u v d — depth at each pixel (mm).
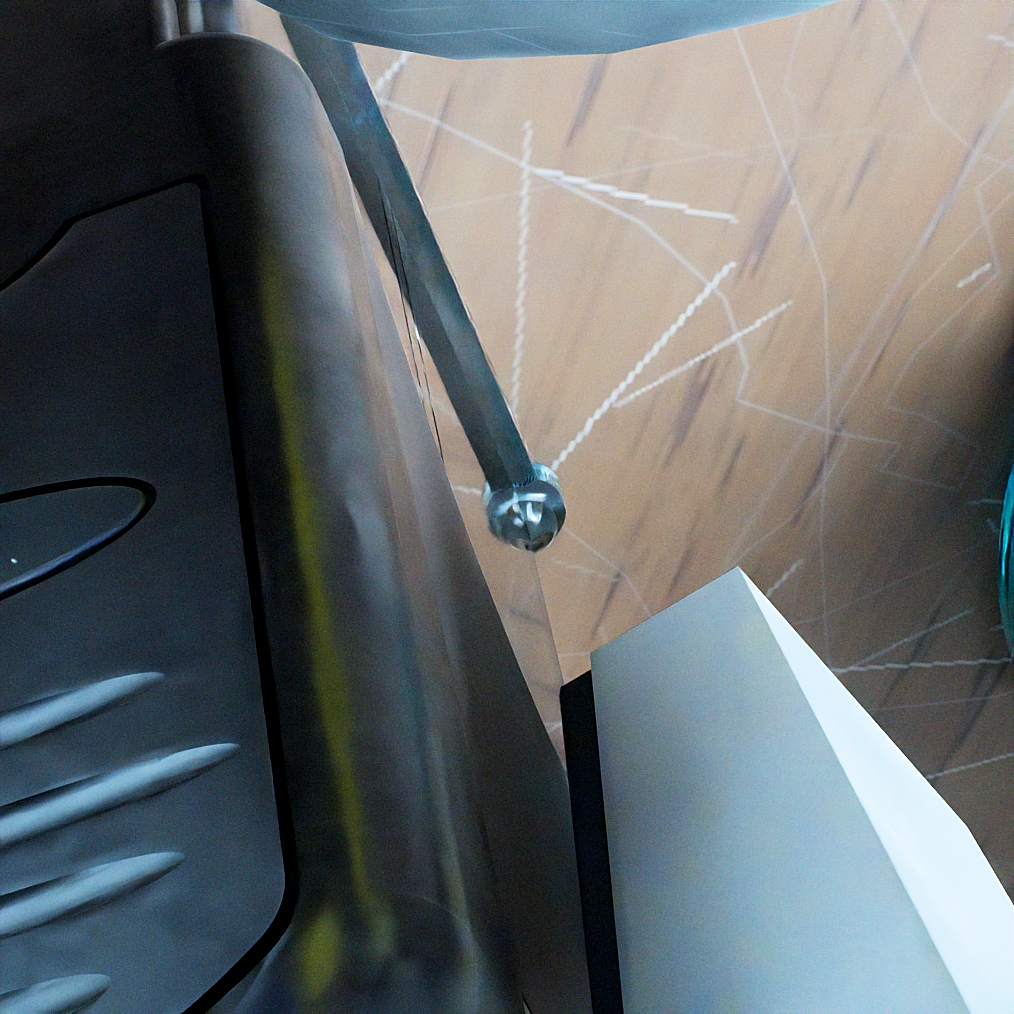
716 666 99
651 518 175
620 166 155
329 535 87
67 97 106
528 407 166
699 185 157
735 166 156
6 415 94
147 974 76
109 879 79
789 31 150
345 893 76
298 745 80
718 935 88
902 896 84
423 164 152
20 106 106
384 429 96
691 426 170
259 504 87
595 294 161
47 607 87
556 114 151
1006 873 208
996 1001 85
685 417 169
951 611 186
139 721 82
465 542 110
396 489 94
